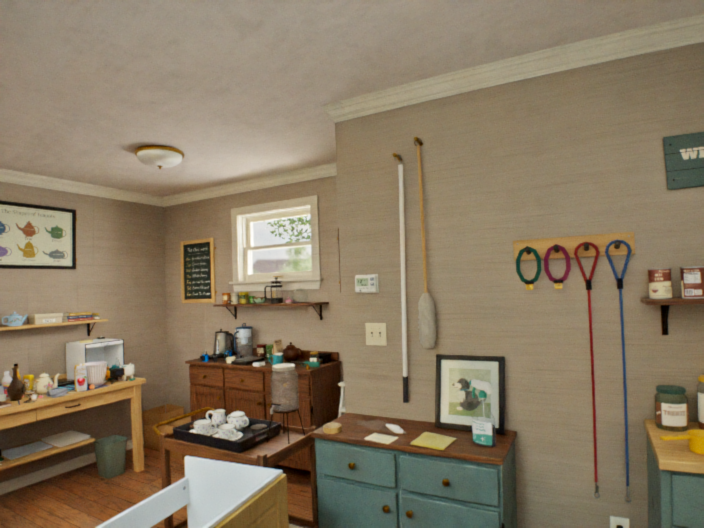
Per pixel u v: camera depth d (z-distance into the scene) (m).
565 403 1.833
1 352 3.168
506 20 1.629
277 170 3.677
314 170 3.628
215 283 4.184
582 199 1.819
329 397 3.342
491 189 2.001
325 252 3.600
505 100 1.976
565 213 1.850
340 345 3.516
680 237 1.648
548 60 1.869
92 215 3.871
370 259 2.288
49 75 1.869
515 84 1.956
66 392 3.054
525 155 1.932
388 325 2.232
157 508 1.549
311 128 2.726
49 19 1.476
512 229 1.954
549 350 1.869
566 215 1.848
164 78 1.979
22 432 3.252
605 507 1.746
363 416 2.246
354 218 2.337
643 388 1.696
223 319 4.126
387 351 2.231
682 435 1.332
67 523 2.686
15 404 2.792
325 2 1.492
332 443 1.994
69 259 3.658
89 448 3.710
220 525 1.217
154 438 4.011
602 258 1.779
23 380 3.058
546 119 1.892
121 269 4.098
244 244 4.088
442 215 2.109
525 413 1.909
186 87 2.083
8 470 3.141
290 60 1.881
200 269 4.268
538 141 1.906
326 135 2.866
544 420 1.871
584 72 1.820
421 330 2.068
